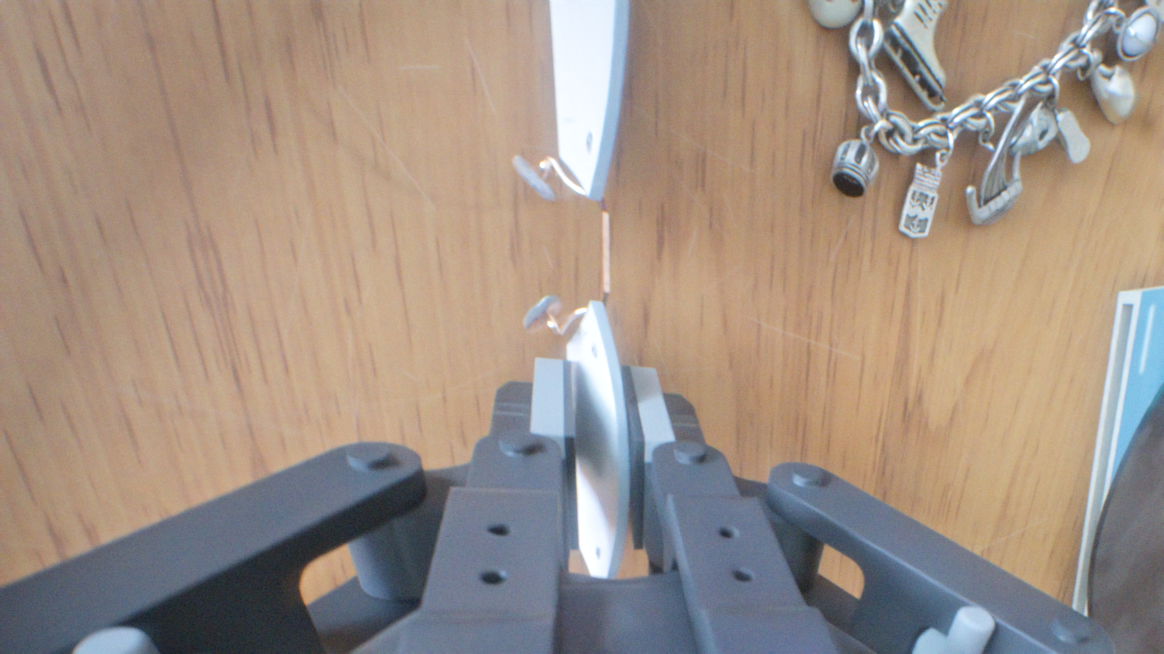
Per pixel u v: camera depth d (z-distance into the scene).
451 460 0.138
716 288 0.143
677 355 0.146
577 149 0.111
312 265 0.115
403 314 0.124
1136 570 0.230
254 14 0.100
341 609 0.092
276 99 0.105
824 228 0.147
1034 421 0.195
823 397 0.165
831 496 0.103
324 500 0.078
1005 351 0.180
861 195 0.140
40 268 0.103
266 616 0.073
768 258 0.145
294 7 0.101
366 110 0.110
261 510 0.075
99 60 0.096
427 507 0.090
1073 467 0.209
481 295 0.127
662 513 0.093
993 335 0.176
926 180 0.148
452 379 0.131
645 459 0.110
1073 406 0.198
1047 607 0.090
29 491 0.114
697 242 0.138
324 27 0.104
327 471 0.083
